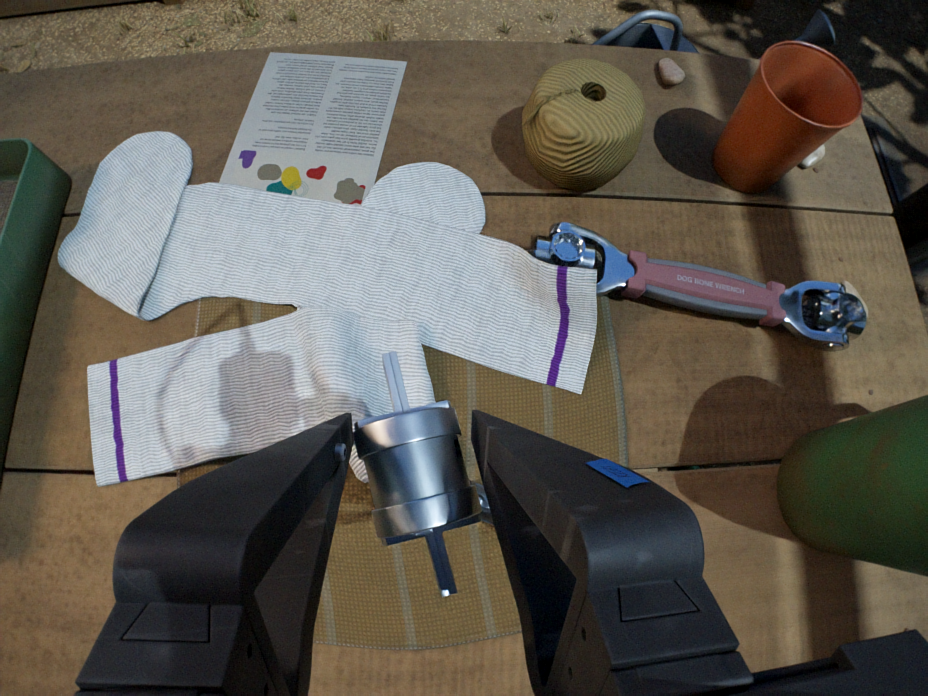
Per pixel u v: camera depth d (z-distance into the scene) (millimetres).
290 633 93
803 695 57
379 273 351
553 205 376
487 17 1353
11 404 320
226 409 324
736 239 375
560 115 315
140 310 342
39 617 292
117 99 397
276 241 360
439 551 128
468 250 357
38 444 321
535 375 339
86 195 372
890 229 385
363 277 350
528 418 335
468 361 343
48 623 291
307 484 98
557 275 318
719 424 338
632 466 330
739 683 59
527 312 349
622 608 68
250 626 68
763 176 357
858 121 414
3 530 305
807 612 306
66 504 312
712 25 1381
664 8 1391
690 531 73
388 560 310
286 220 364
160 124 390
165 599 64
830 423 340
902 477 212
